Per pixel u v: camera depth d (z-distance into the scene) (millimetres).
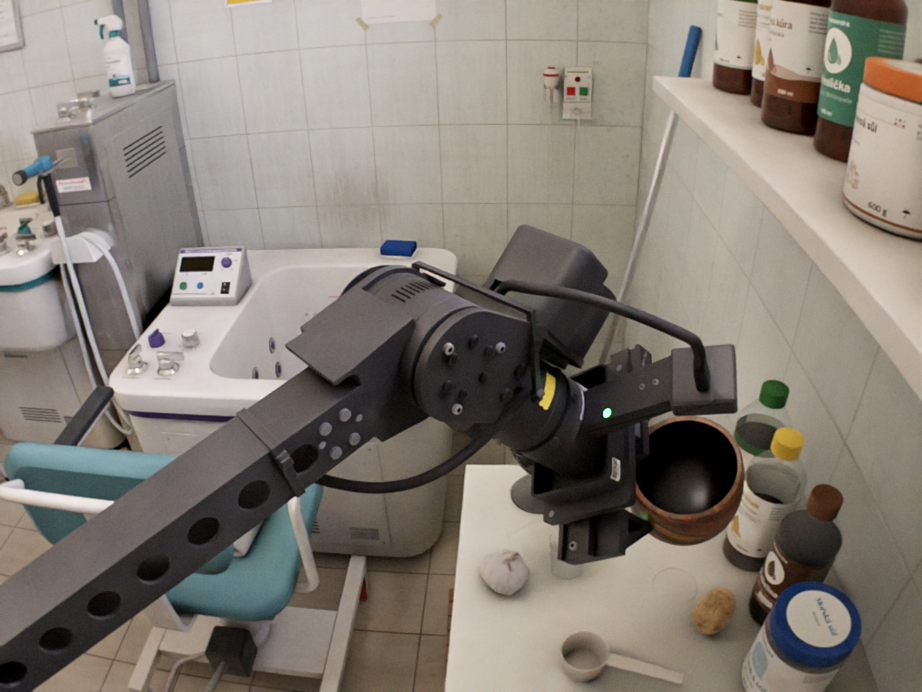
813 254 385
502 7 1717
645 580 697
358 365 291
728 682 577
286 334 2104
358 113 1916
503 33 1757
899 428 570
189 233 2060
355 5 1742
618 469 403
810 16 519
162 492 266
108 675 1472
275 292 2023
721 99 711
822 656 476
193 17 1777
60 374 2008
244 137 1978
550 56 1781
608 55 1762
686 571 702
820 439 754
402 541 1693
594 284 373
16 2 1735
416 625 1636
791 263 854
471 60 1807
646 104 1792
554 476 452
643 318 315
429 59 1815
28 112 1955
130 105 1646
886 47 443
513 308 358
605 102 1837
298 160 2009
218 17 1775
